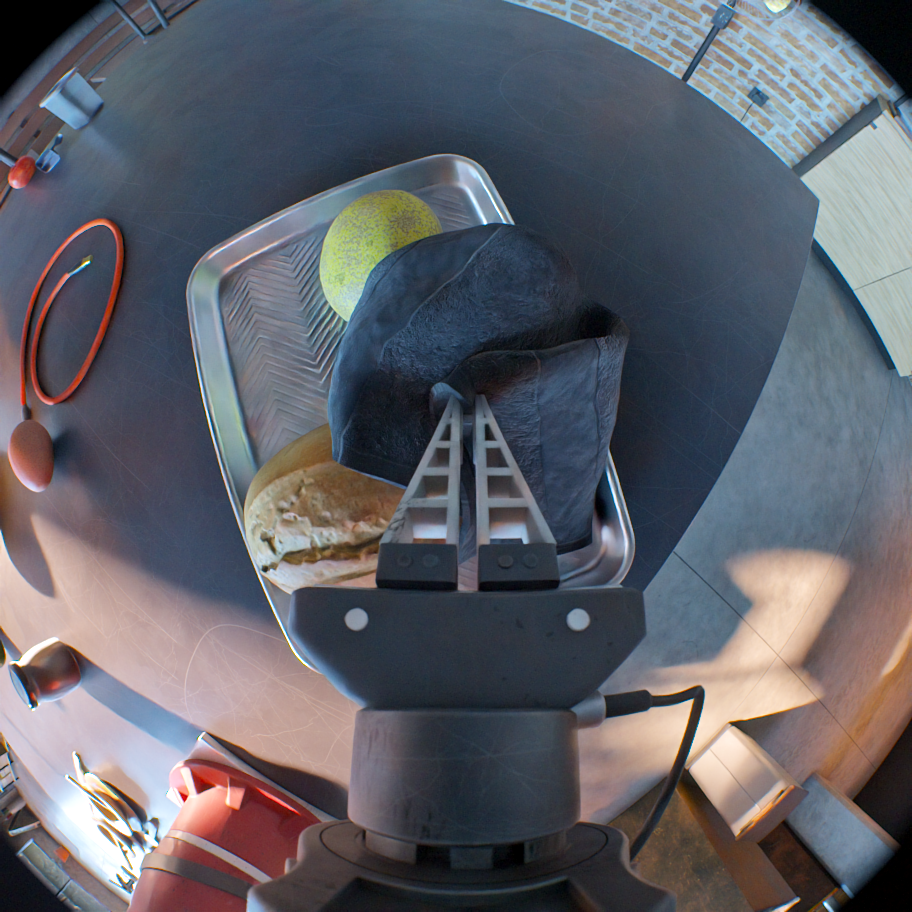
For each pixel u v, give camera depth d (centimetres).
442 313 14.9
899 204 43.0
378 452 16.3
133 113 23.7
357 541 17.1
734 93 78.4
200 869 13.2
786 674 113.0
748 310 24.4
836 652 112.9
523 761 5.8
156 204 24.3
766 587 111.8
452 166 22.3
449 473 13.1
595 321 18.9
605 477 22.6
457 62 23.8
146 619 25.4
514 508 12.1
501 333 15.6
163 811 26.5
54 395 24.9
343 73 23.8
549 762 6.0
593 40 23.4
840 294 107.8
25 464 20.2
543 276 14.6
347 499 16.6
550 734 6.5
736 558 111.5
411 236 18.1
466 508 18.3
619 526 22.7
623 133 24.0
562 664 7.9
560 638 8.3
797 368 109.3
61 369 24.8
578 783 6.4
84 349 24.8
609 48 23.4
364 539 17.2
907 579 111.8
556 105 23.9
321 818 24.9
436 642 8.4
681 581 111.8
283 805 23.7
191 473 25.0
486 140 24.1
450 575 10.4
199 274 22.3
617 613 8.6
